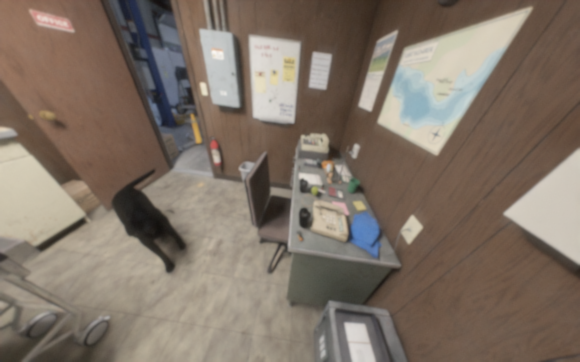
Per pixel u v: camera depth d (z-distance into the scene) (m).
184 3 1.331
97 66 1.399
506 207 0.390
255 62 1.501
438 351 0.520
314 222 0.800
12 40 0.988
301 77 1.541
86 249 1.283
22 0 1.007
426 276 0.590
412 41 0.795
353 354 0.605
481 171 0.449
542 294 0.324
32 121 1.350
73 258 1.217
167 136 2.518
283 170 2.144
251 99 1.692
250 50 1.452
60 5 1.159
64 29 1.190
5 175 1.018
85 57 1.318
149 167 1.998
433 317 0.548
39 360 0.806
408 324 0.650
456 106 0.538
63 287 1.062
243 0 1.288
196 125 3.065
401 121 0.818
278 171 2.161
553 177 0.282
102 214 1.580
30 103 1.079
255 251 1.444
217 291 1.148
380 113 1.039
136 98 1.752
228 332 0.975
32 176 1.124
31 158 1.112
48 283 1.071
